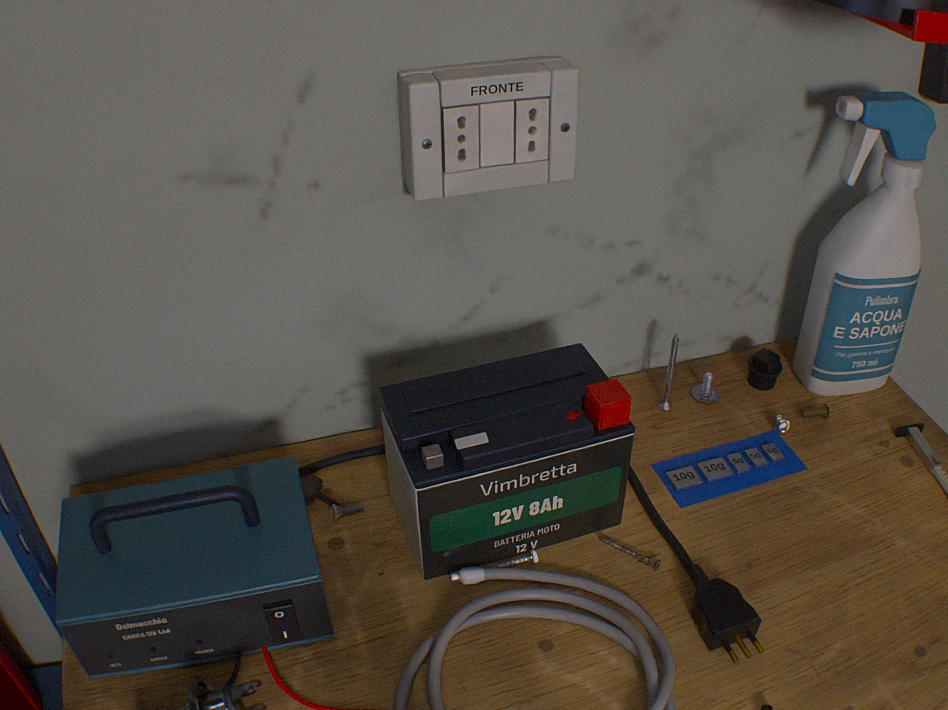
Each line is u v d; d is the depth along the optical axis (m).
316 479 0.605
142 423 0.618
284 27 0.490
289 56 0.502
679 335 0.739
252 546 0.488
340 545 0.580
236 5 0.472
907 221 0.617
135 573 0.466
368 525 0.596
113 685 0.472
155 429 0.625
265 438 0.663
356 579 0.555
